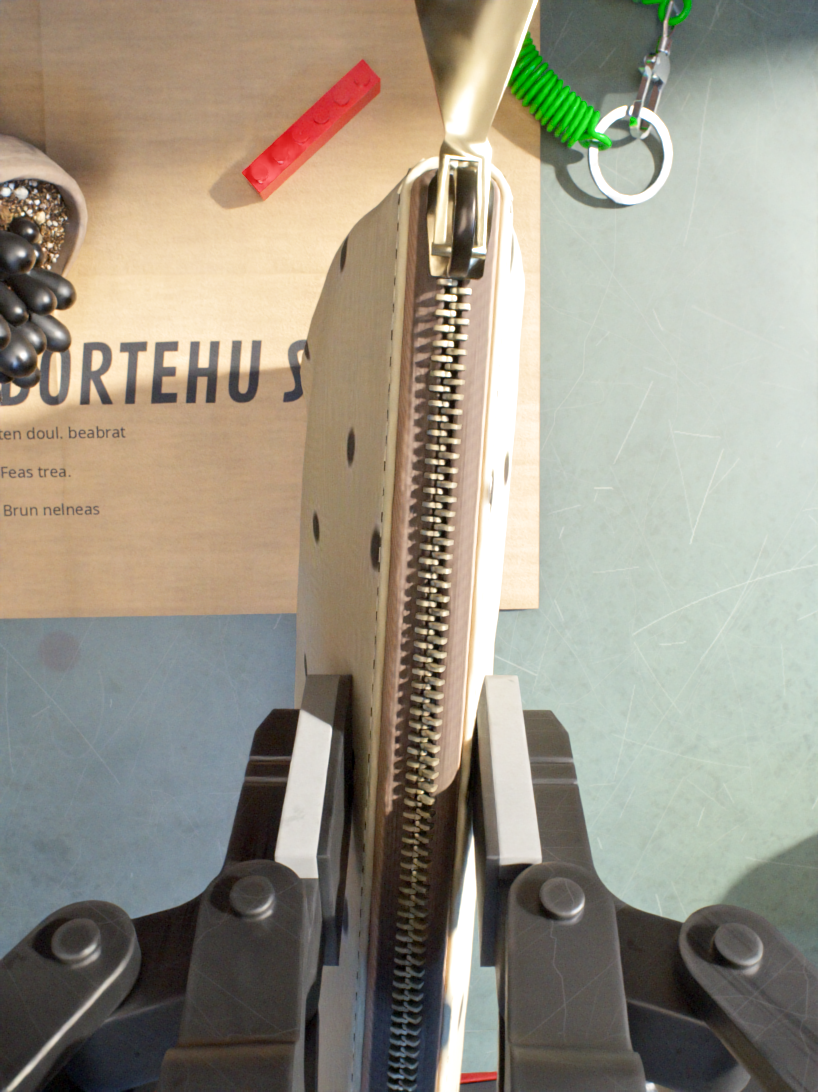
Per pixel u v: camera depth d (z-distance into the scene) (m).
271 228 0.269
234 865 0.105
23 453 0.275
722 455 0.289
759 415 0.287
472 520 0.116
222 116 0.265
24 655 0.287
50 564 0.279
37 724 0.290
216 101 0.264
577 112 0.258
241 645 0.289
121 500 0.278
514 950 0.095
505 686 0.134
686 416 0.286
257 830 0.116
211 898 0.101
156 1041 0.098
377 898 0.125
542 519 0.289
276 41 0.262
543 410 0.284
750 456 0.289
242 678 0.291
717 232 0.279
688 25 0.271
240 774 0.295
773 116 0.276
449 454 0.113
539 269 0.274
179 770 0.294
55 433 0.274
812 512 0.292
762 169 0.278
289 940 0.096
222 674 0.290
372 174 0.269
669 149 0.273
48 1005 0.090
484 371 0.113
